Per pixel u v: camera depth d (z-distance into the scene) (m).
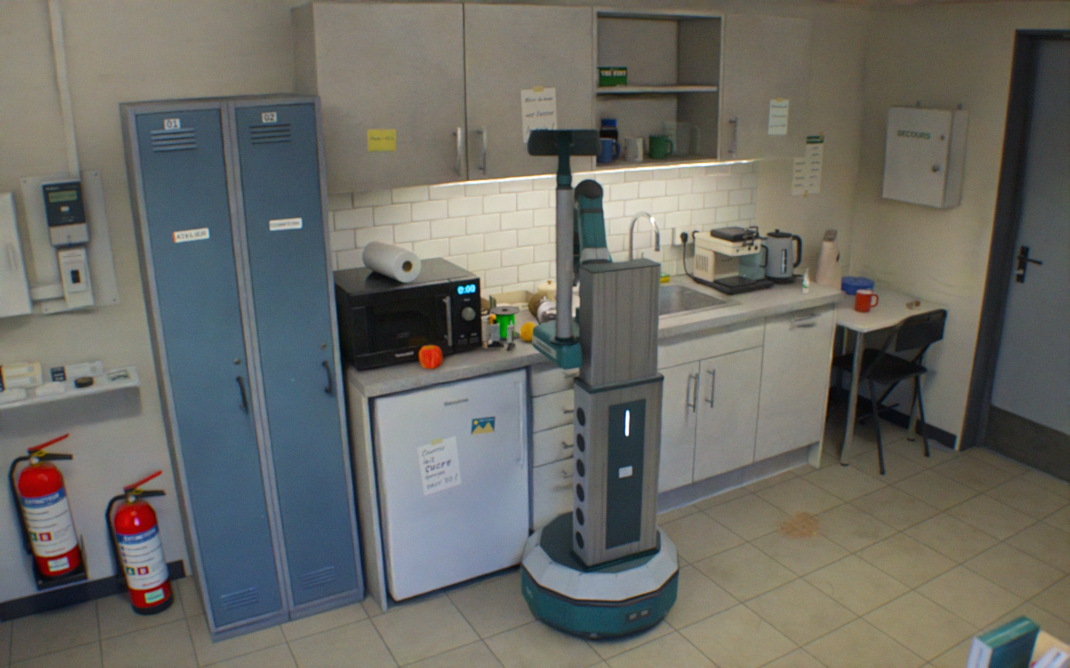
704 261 3.720
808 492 3.741
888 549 3.270
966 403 4.015
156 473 2.855
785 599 2.981
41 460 2.650
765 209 4.121
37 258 2.569
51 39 2.442
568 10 2.964
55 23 2.403
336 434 2.769
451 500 2.936
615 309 2.535
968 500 3.618
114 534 2.944
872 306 3.919
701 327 3.278
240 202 2.418
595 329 2.525
